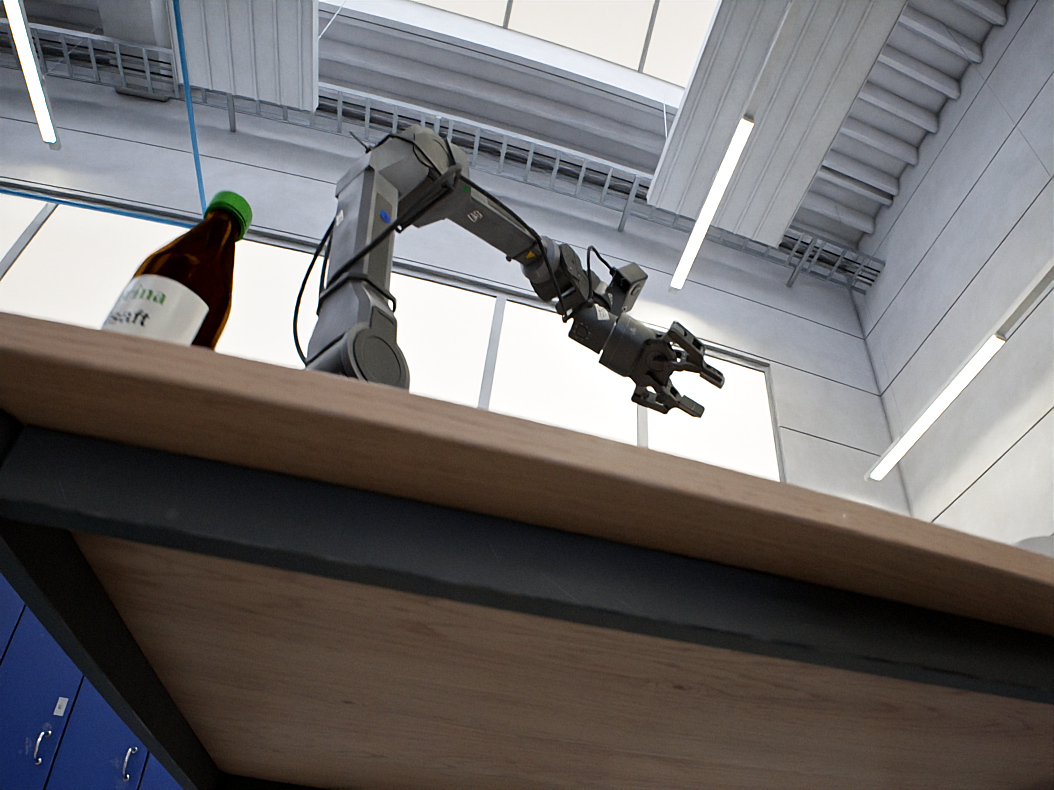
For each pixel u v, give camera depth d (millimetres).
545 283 879
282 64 3779
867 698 571
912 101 4735
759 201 4503
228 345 3669
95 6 4085
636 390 989
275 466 346
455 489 360
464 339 4205
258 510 335
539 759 724
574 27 4742
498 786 816
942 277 4576
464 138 4618
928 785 784
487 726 648
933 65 4503
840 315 5555
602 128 4963
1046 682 446
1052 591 423
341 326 510
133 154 4109
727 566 407
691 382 4634
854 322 5573
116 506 313
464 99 4895
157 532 319
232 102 4312
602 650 508
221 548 329
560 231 4949
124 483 319
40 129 3988
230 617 486
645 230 5283
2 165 3749
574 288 909
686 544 394
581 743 678
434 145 638
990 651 442
